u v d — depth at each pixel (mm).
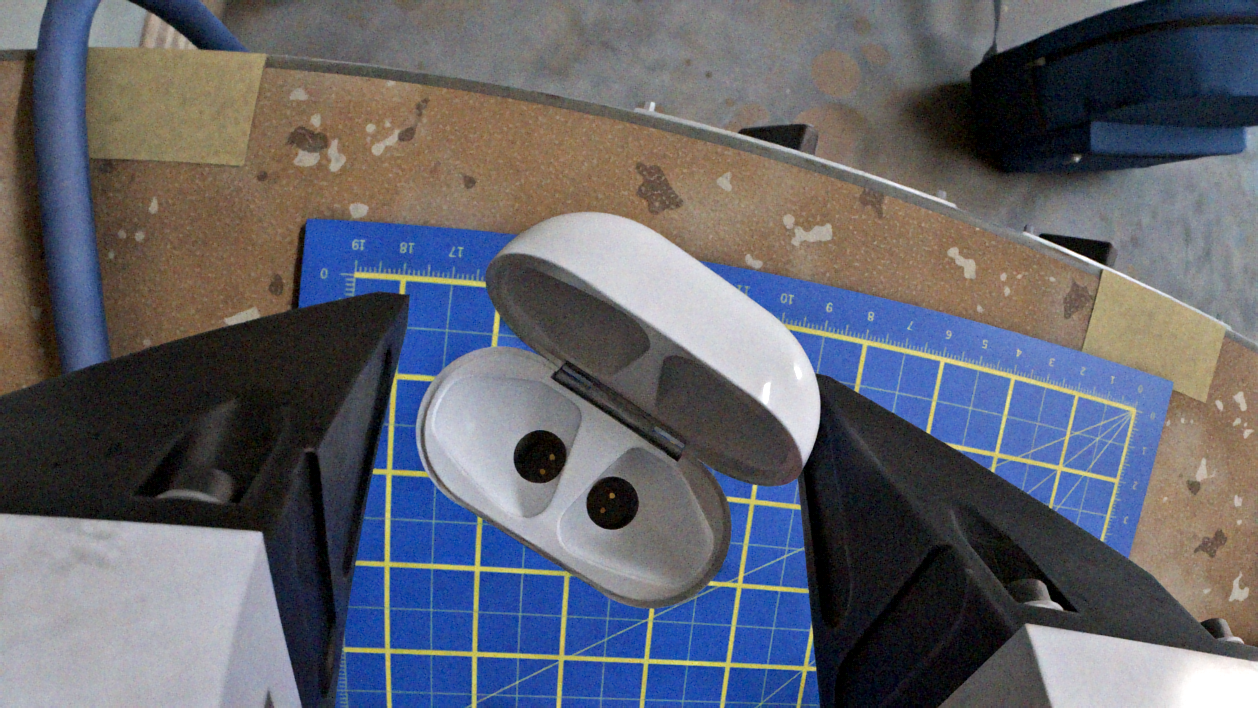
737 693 255
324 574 65
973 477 96
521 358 91
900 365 227
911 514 81
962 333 229
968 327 229
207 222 152
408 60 681
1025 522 89
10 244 132
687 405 99
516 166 174
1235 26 572
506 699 231
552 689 235
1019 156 887
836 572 98
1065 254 231
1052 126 772
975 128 914
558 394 96
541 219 182
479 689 227
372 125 157
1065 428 253
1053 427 252
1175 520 288
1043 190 978
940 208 214
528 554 216
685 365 92
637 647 238
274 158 152
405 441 192
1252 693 74
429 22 668
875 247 213
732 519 231
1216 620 86
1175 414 268
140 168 139
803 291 209
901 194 208
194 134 141
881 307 218
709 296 82
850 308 215
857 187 203
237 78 139
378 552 201
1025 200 977
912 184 926
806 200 201
